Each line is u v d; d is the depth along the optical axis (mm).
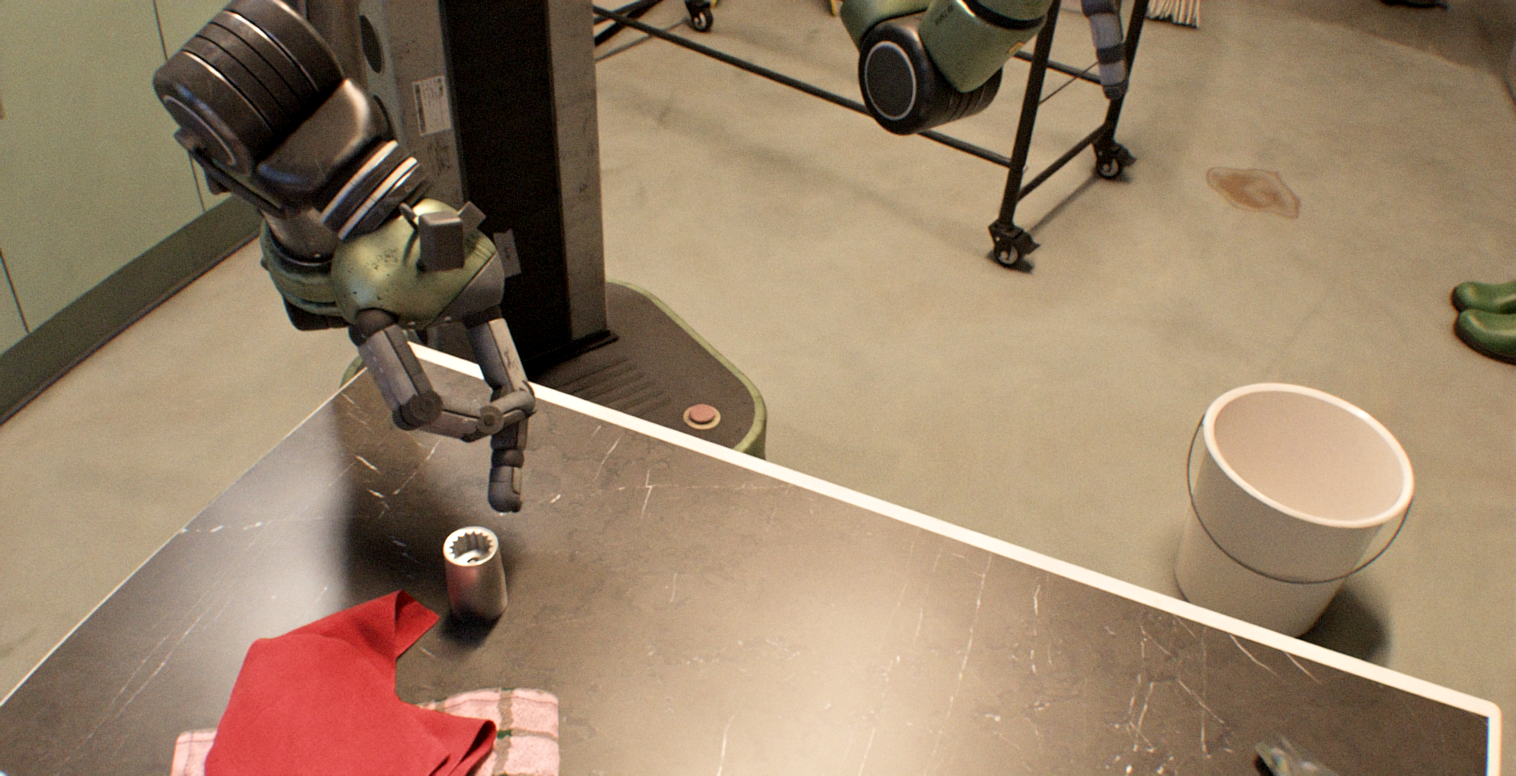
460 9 1218
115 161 1799
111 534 1633
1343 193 2602
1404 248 2430
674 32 3107
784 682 609
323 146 588
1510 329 2108
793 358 2026
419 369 602
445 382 786
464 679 601
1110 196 2527
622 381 1544
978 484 1800
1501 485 1853
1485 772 575
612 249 2270
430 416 600
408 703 574
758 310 2134
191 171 1961
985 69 975
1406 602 1647
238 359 1952
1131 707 607
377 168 595
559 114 1365
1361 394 2025
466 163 1325
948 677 616
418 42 1210
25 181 1642
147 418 1827
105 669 592
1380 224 2504
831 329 2099
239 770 532
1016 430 1904
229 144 570
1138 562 1688
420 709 570
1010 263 2276
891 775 569
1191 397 1994
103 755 552
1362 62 3242
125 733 563
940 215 2430
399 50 1202
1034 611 654
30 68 1581
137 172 1850
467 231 612
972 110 1049
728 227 2354
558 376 1548
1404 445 1922
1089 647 636
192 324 2021
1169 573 1674
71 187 1731
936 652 629
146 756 554
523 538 679
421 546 671
